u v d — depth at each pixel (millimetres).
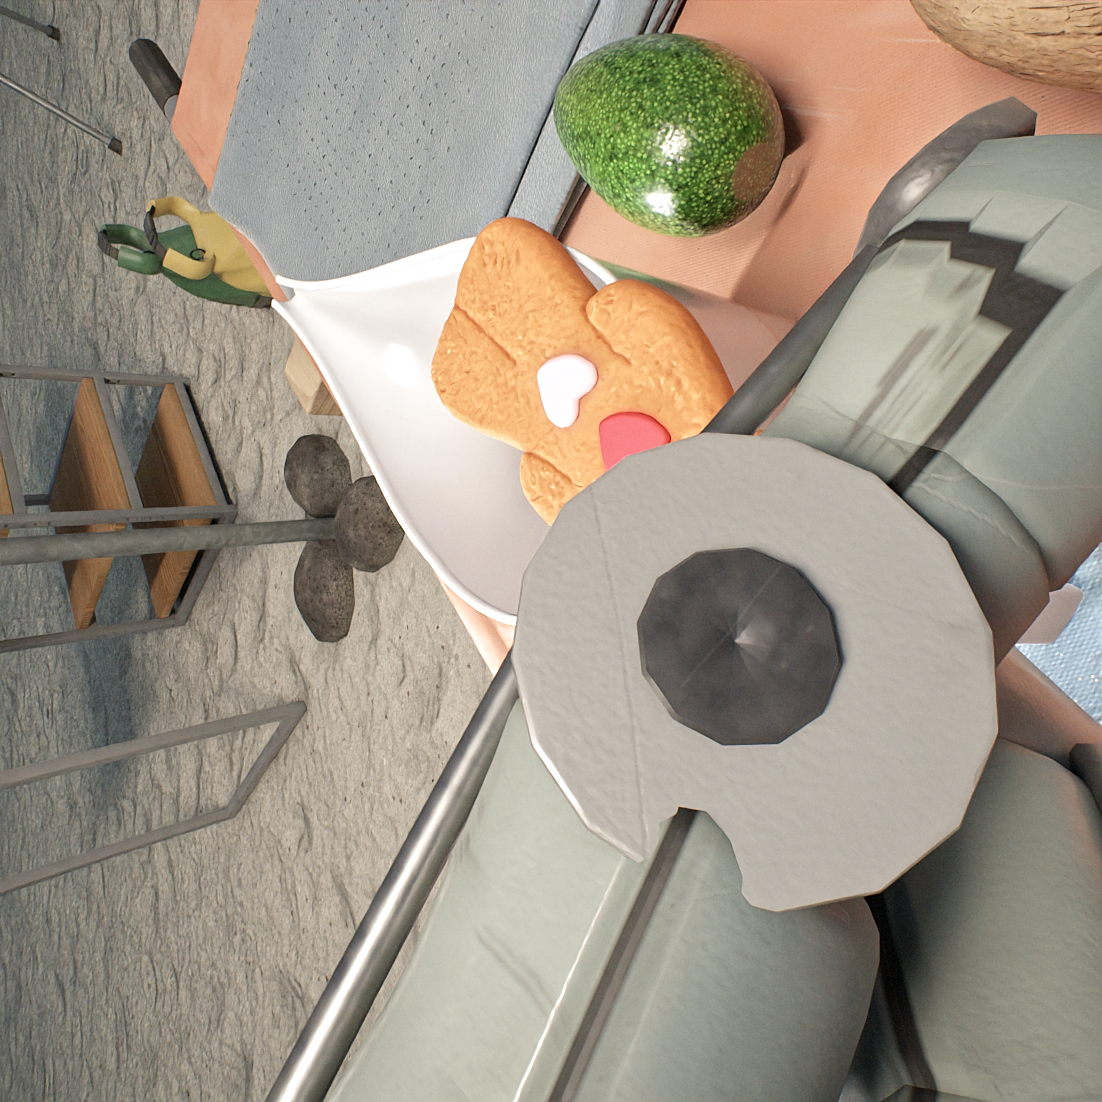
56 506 2379
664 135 306
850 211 320
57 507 2371
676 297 250
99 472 2072
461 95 465
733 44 359
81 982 3062
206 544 1497
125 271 2715
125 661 2785
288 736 1886
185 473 2187
